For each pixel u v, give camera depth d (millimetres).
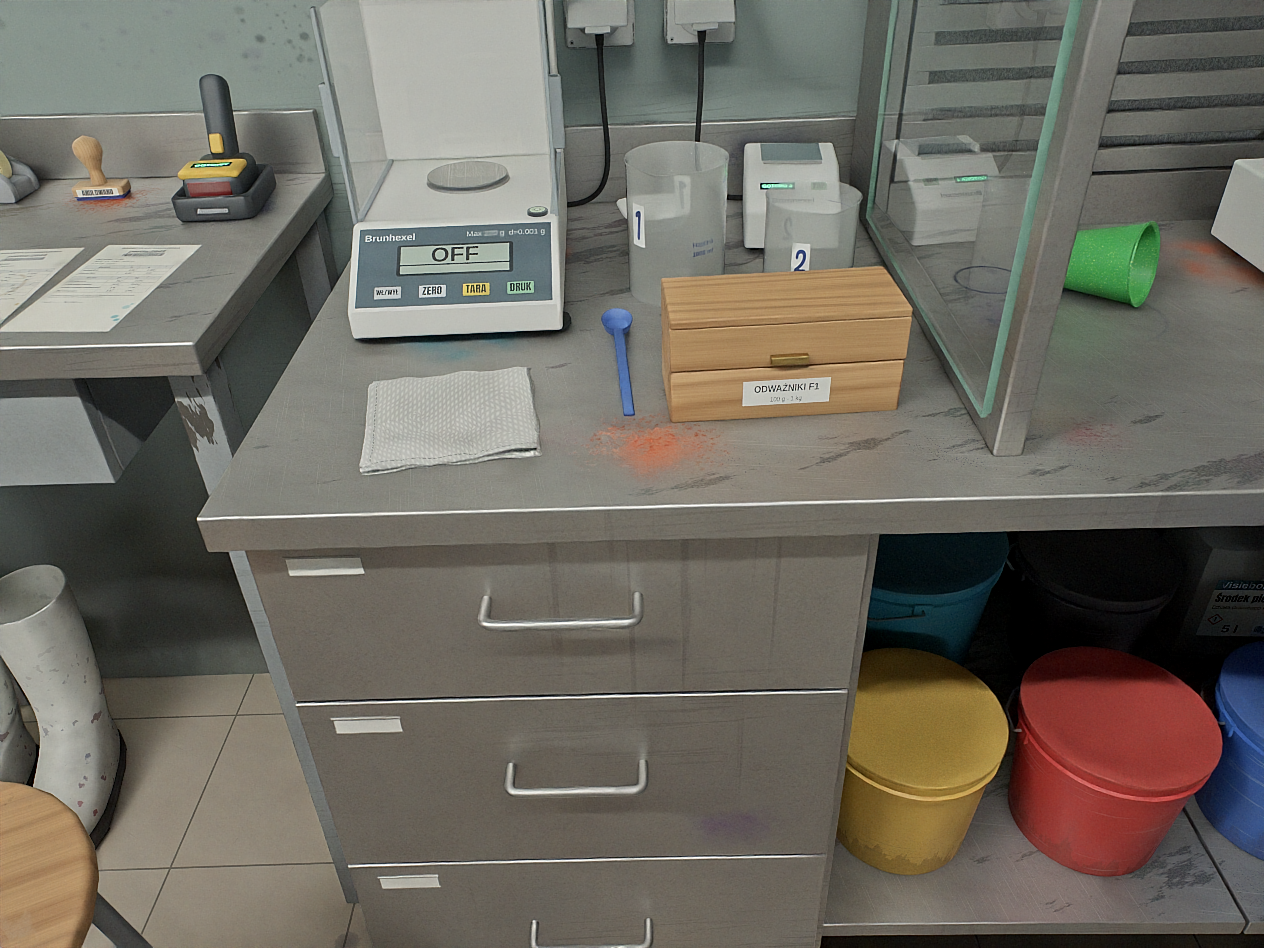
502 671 884
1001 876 1247
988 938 1382
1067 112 637
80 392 952
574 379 913
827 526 757
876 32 1125
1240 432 804
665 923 1117
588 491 765
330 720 921
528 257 974
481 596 832
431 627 853
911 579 1325
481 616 811
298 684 893
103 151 1270
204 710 1774
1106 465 772
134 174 1286
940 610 1315
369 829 1016
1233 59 1120
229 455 996
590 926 1121
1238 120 1116
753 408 839
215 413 967
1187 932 1205
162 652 1811
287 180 1265
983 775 1130
